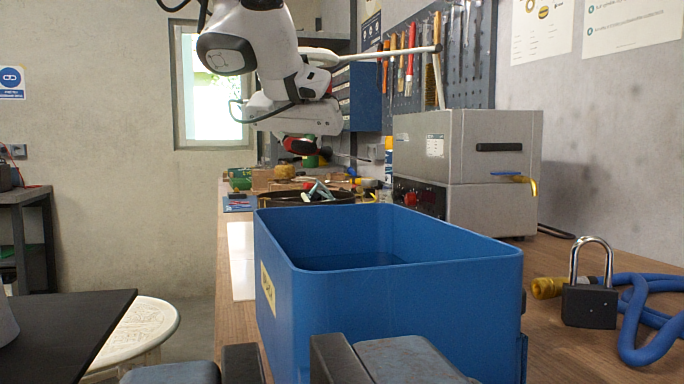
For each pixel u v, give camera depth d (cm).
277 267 34.3
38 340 54.1
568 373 40.7
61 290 303.7
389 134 195.5
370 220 55.8
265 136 325.1
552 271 71.0
